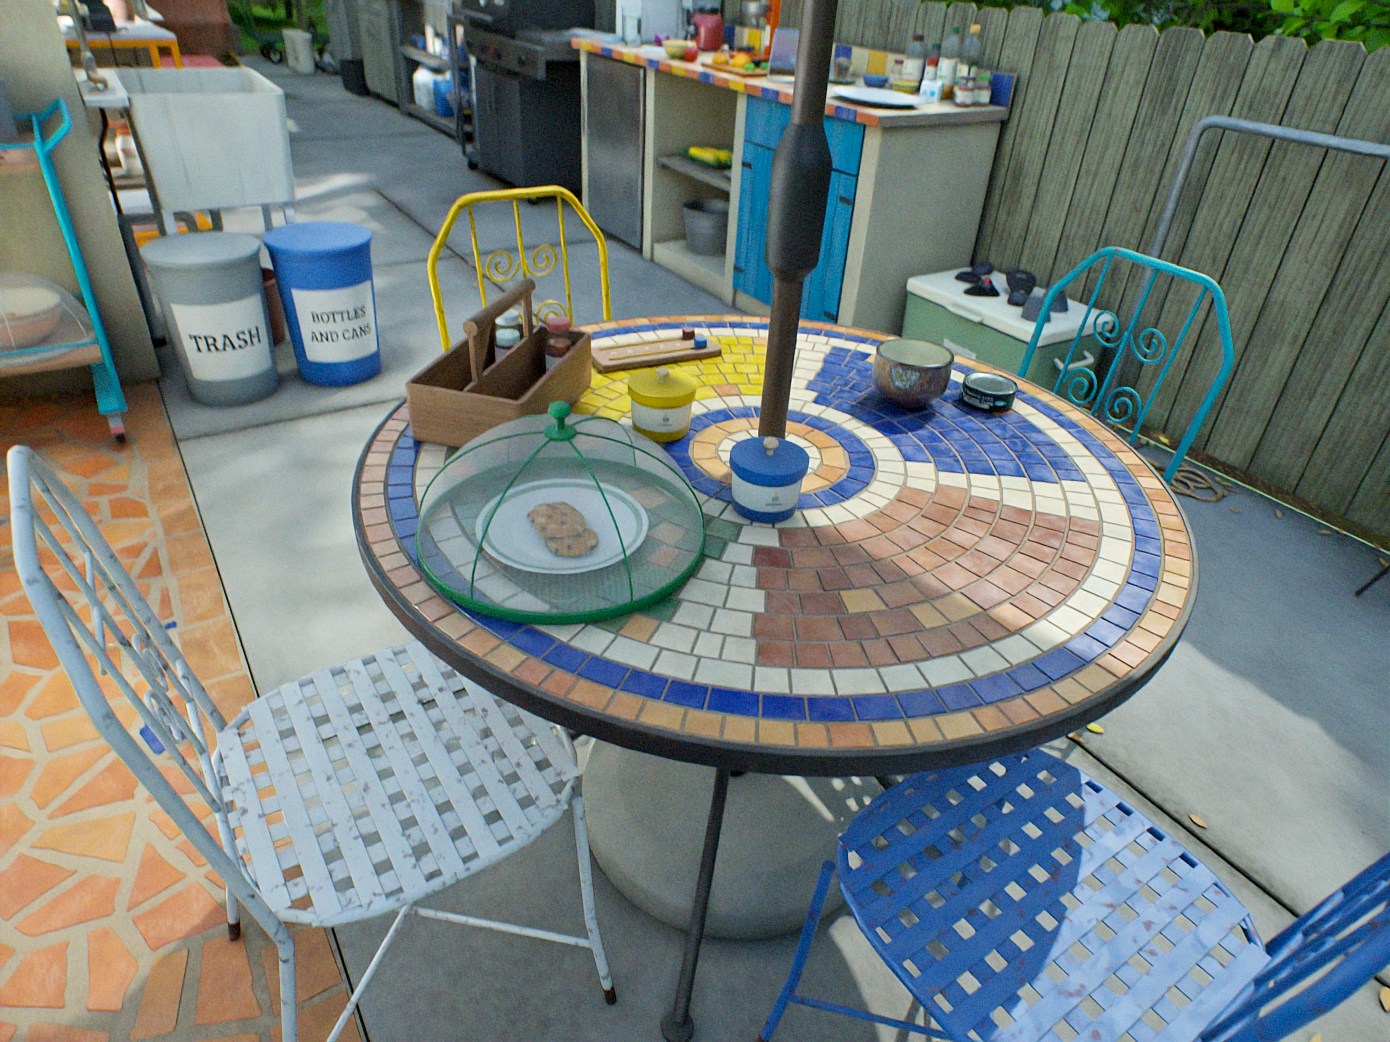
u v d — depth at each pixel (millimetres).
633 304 3877
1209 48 2595
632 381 1251
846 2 3705
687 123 4158
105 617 843
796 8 3958
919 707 846
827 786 1576
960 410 1409
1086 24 2881
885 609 970
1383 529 2529
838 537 1082
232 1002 1305
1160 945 1463
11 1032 1256
